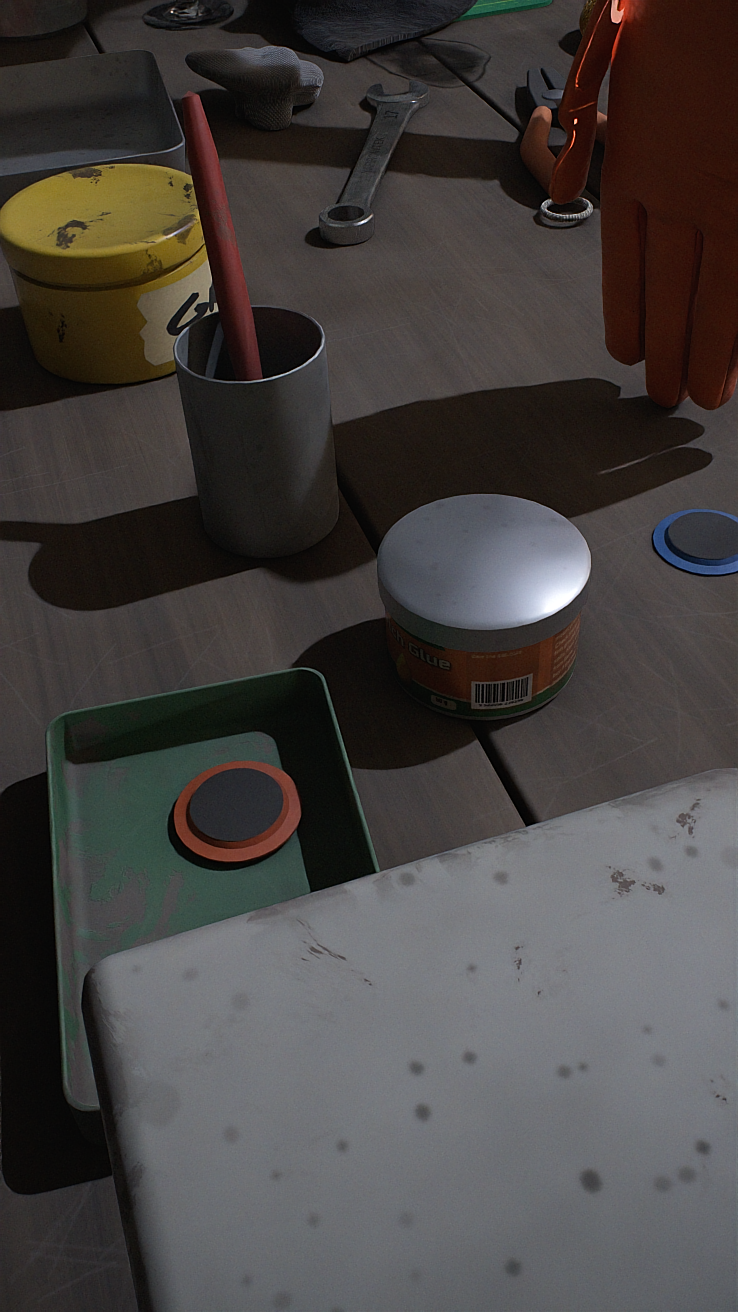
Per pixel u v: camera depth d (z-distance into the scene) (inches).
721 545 17.49
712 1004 6.90
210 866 14.00
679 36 16.21
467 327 22.50
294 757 15.12
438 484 19.11
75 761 15.17
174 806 14.66
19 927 13.63
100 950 13.27
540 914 7.38
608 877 7.54
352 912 7.46
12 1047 12.59
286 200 26.79
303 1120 6.53
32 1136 11.90
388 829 14.35
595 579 17.32
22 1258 11.09
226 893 13.72
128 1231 6.28
